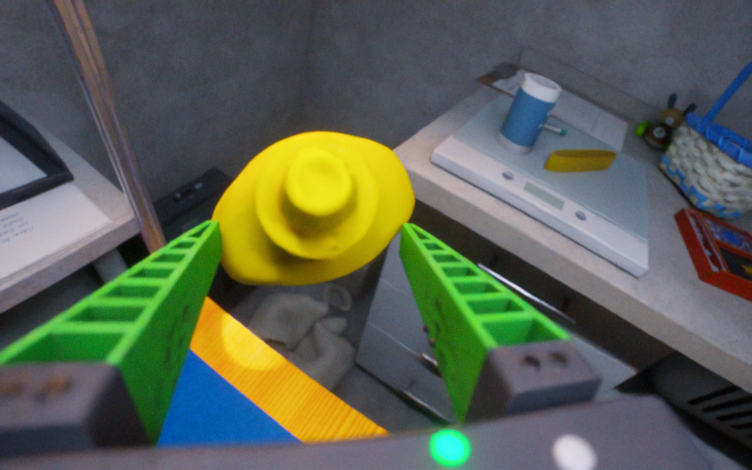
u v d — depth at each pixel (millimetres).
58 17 231
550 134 565
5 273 334
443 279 101
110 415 54
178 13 773
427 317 113
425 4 950
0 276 330
